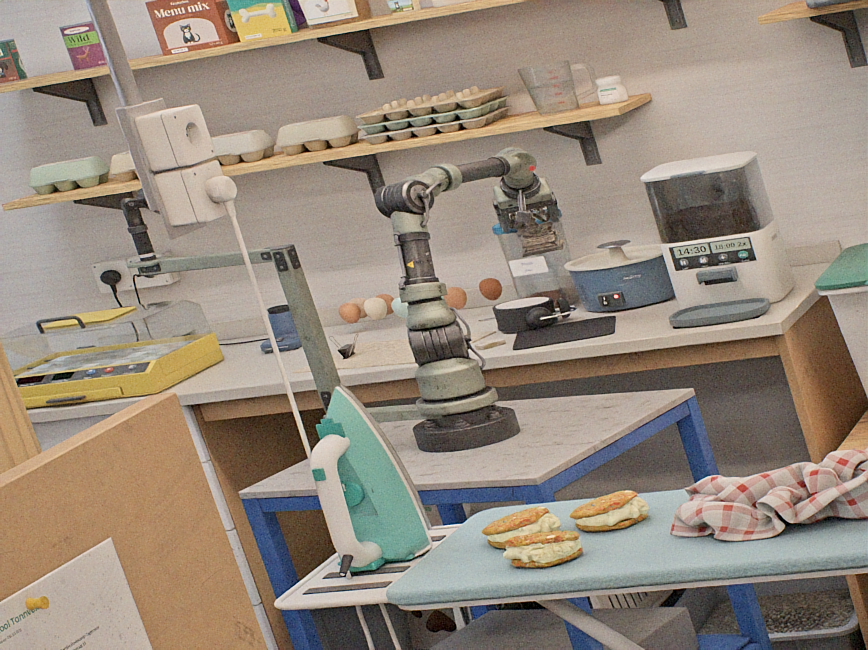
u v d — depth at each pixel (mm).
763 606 5017
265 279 5302
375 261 5208
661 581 2846
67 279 5453
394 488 3154
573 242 5056
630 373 5114
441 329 4121
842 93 4780
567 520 3155
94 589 1452
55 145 5350
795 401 4416
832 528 2882
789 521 2871
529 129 5003
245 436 4989
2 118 5368
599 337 4525
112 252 5396
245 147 5014
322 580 3145
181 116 3026
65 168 5164
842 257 4579
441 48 5002
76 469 1462
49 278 5467
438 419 4154
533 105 4881
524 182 4427
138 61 4967
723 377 5054
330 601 3028
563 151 4996
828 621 4831
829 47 4758
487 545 3104
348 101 5104
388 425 4449
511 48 4957
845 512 2892
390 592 2975
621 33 4876
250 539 4921
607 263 4856
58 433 4908
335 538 3090
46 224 5423
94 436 1488
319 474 3070
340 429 3120
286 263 4188
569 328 4660
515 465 3930
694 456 4282
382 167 5130
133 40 5208
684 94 4878
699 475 4292
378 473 3143
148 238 4347
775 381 5022
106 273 5337
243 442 4976
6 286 5508
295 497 4070
